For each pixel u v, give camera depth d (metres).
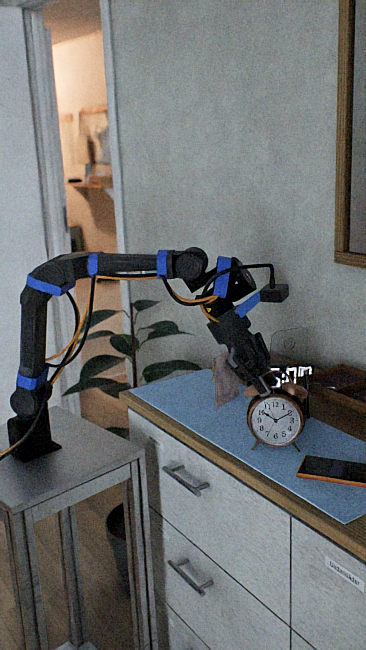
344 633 1.114
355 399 1.383
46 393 1.420
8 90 2.988
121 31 2.293
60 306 3.382
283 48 1.659
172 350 2.411
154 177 2.291
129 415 1.665
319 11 1.540
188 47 1.989
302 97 1.636
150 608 1.547
